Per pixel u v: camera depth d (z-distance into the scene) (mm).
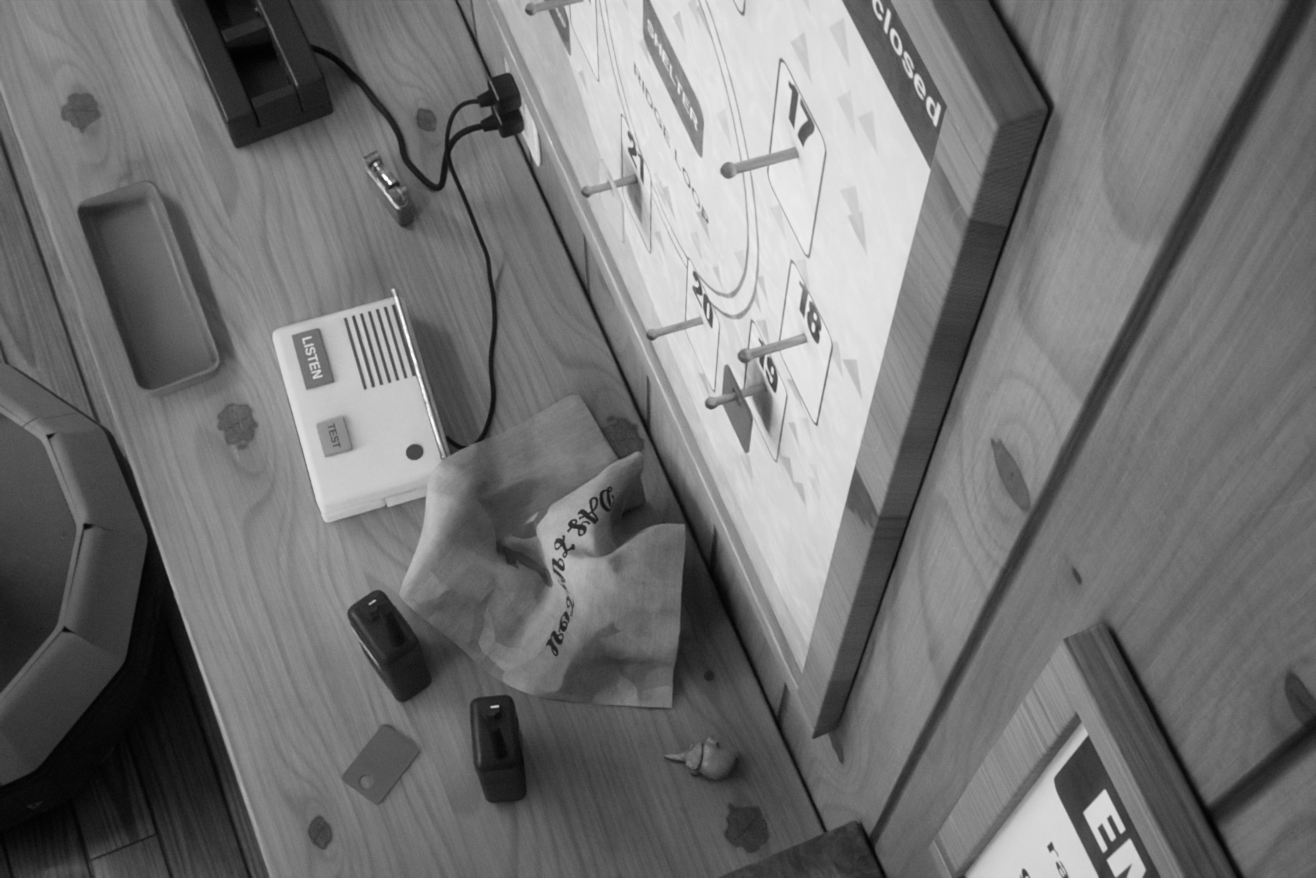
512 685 1668
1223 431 643
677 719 1661
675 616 1624
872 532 1033
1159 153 615
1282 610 649
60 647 2208
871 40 785
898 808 1332
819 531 1188
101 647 2243
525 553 1696
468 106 1879
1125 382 704
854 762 1418
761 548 1382
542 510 1666
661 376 1492
